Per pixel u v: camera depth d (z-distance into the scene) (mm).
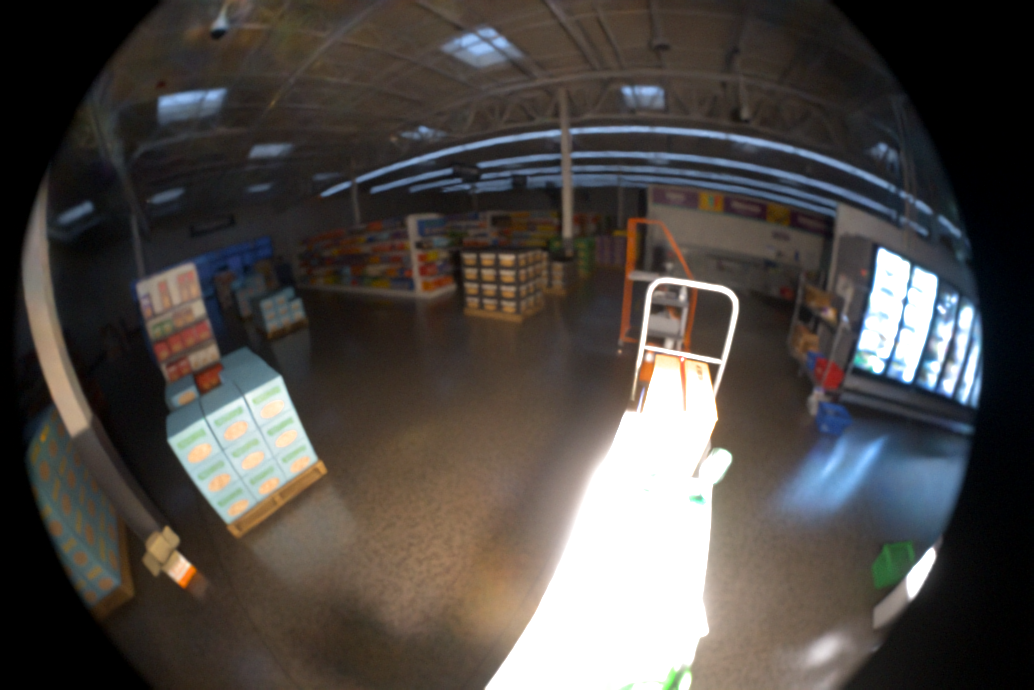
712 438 2235
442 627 1116
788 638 548
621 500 770
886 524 652
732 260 6991
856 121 1522
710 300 6268
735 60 2250
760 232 6171
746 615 829
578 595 558
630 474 907
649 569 582
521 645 452
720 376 1037
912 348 1222
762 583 959
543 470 2183
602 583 576
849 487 1195
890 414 1587
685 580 523
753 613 818
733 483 1737
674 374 983
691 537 640
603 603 524
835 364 2212
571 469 2167
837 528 971
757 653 583
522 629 1104
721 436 2233
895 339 1436
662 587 525
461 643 1034
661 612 463
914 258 933
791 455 1784
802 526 1161
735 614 868
